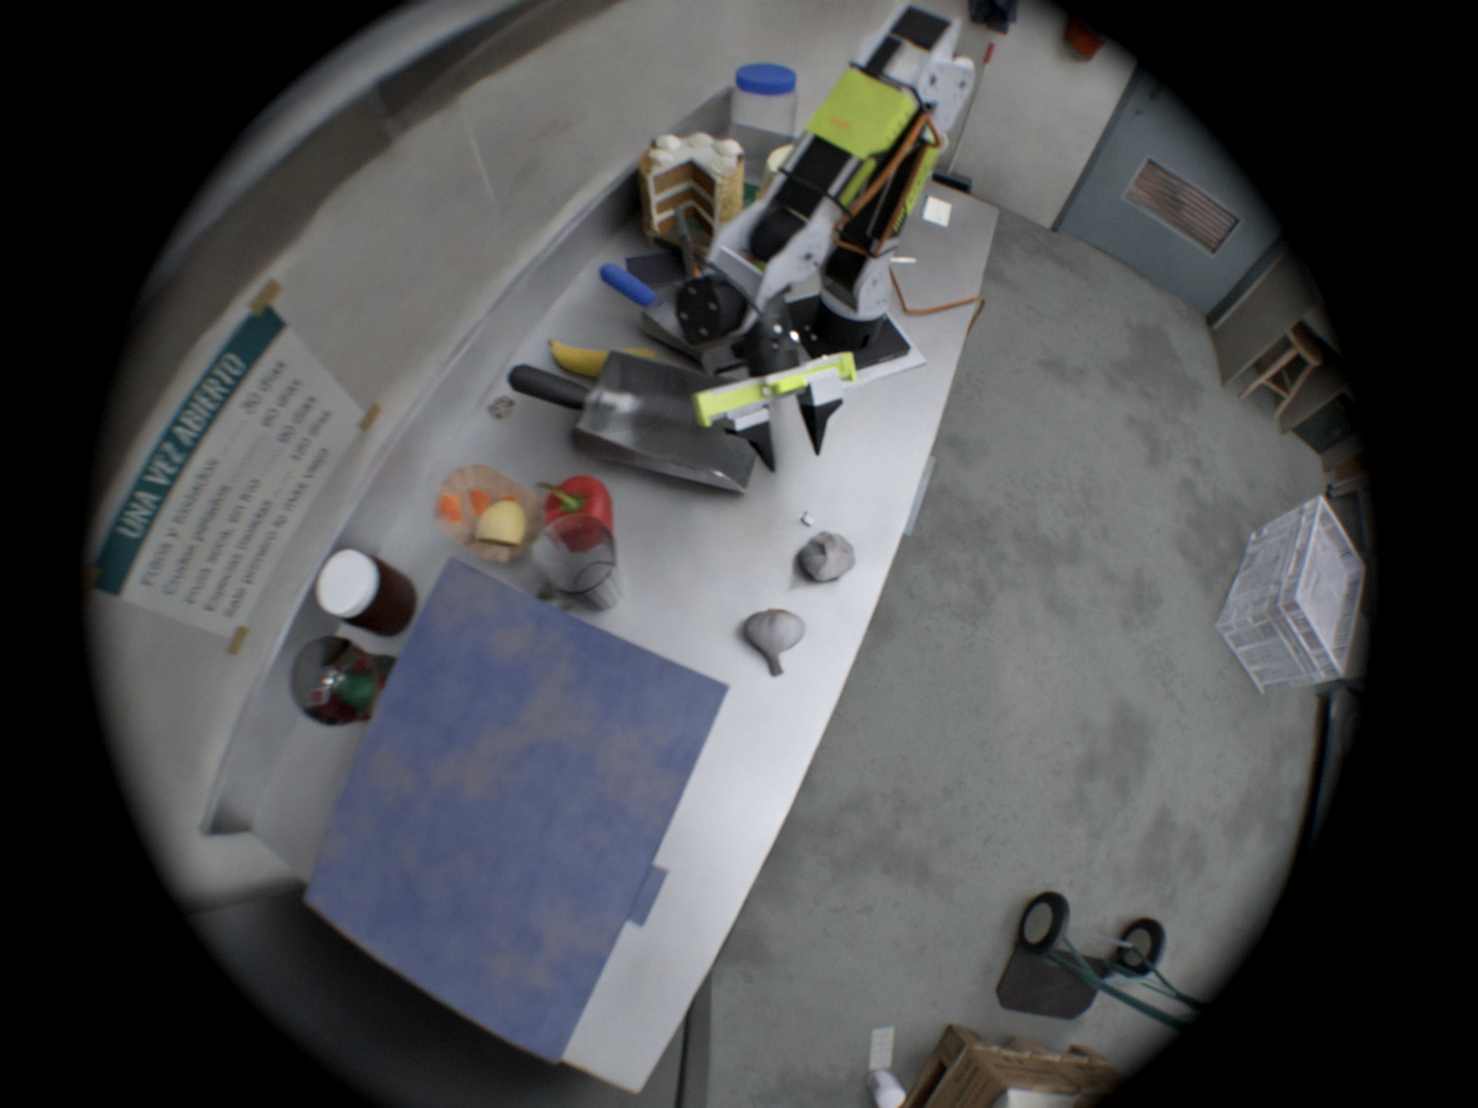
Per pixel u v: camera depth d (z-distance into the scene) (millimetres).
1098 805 1351
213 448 350
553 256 687
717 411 528
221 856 462
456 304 587
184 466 325
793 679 587
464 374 640
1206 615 1545
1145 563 1603
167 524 324
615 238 802
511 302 657
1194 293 1991
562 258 709
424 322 552
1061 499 1670
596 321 740
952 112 398
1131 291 2063
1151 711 1440
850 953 1234
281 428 421
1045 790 1372
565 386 613
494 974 379
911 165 436
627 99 646
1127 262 2103
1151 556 1613
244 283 311
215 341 310
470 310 617
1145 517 1661
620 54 566
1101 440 1756
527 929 396
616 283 693
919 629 1523
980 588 1565
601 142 660
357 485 555
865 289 587
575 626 485
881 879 1302
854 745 1420
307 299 385
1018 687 1470
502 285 649
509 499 637
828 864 1317
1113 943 1116
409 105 358
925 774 1394
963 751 1413
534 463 665
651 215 759
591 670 472
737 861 525
